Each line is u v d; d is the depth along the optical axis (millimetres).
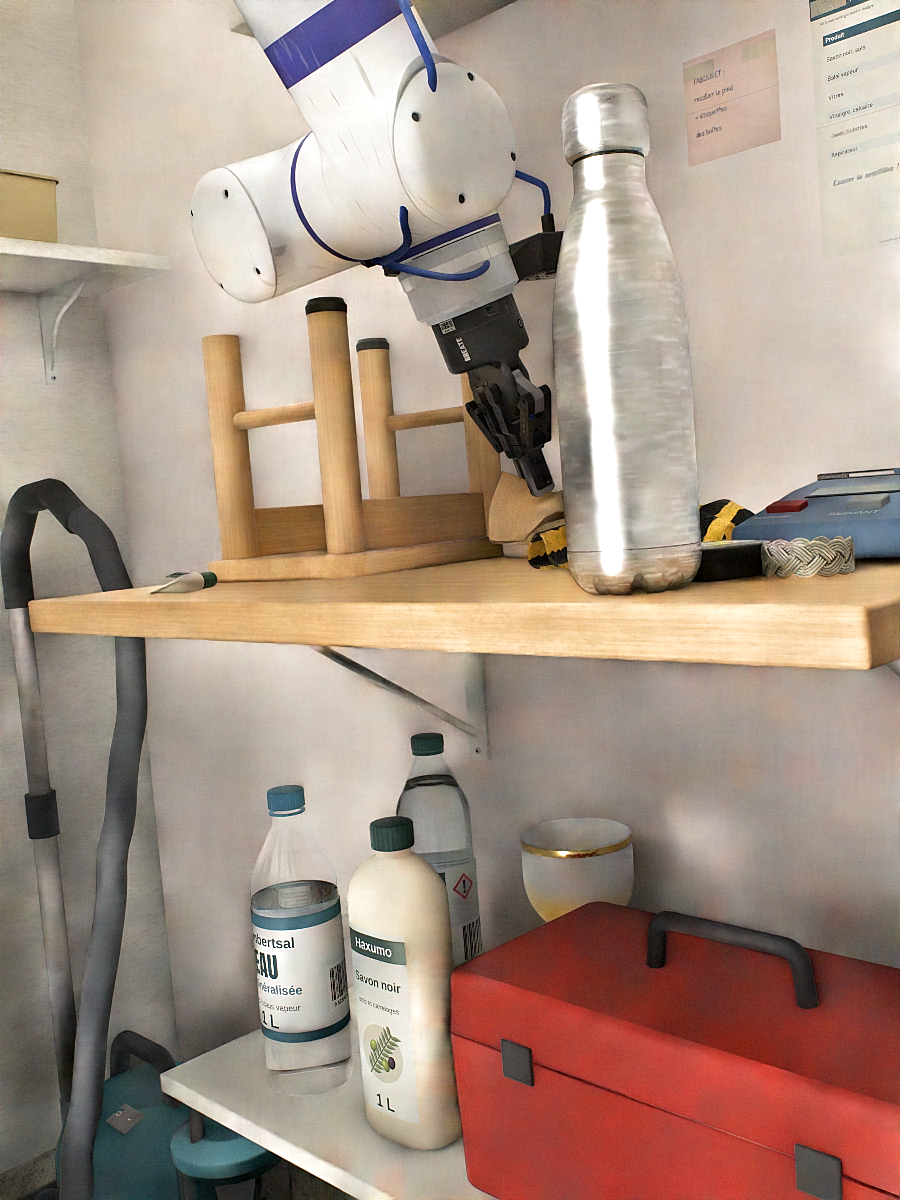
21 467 1650
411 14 722
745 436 1025
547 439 1009
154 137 1603
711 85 1009
